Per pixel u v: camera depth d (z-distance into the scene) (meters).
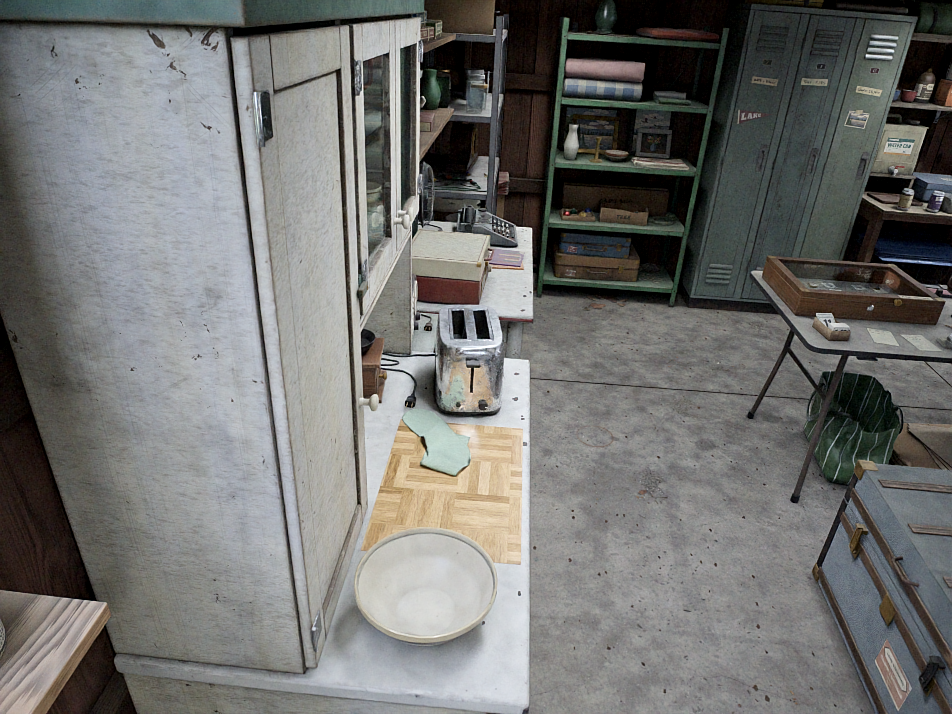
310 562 0.898
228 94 0.586
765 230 4.092
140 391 0.749
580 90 3.822
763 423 3.188
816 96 3.702
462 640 1.046
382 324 1.834
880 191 4.229
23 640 0.583
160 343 0.717
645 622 2.117
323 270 0.882
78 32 0.568
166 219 0.647
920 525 1.813
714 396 3.392
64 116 0.605
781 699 1.889
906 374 3.704
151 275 0.678
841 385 3.021
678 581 2.277
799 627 2.120
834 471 2.762
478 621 0.984
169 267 0.672
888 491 1.952
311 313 0.842
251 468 0.792
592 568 2.314
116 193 0.638
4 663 0.561
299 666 0.968
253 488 0.807
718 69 3.678
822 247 4.116
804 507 2.650
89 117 0.604
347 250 0.985
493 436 1.542
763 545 2.449
